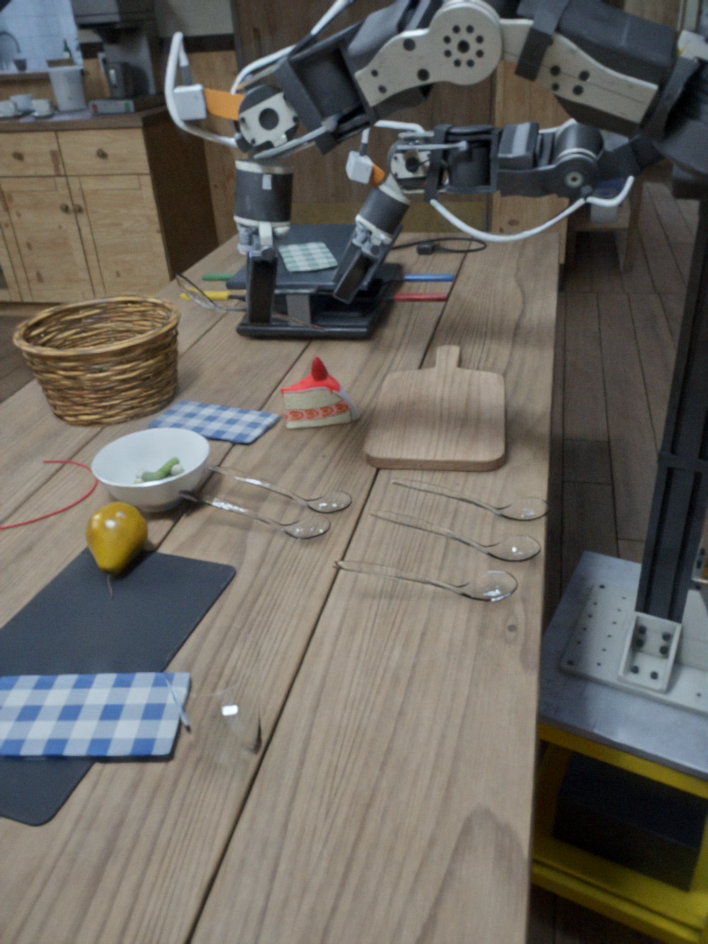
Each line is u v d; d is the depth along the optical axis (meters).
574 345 3.232
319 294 1.372
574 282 3.930
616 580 1.208
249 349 1.379
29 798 0.597
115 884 0.538
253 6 3.531
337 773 0.605
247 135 0.715
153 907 0.522
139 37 3.440
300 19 3.514
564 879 1.149
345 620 0.755
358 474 0.990
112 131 3.307
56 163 3.439
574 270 4.100
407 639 0.727
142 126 3.251
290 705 0.667
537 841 1.189
